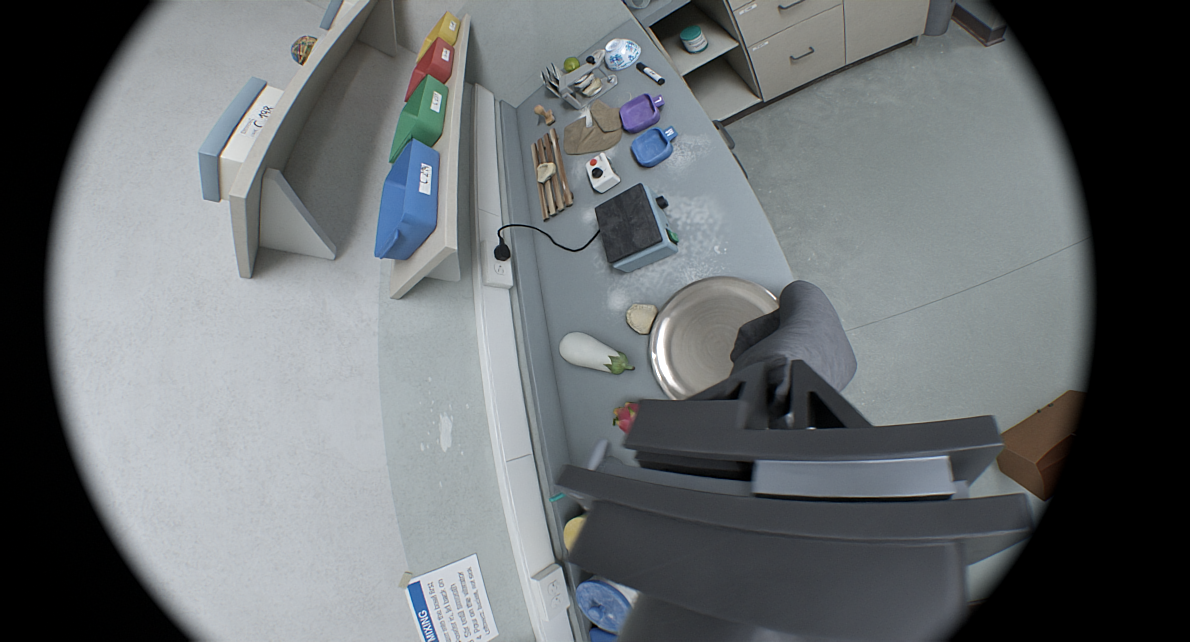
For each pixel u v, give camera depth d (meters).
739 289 0.481
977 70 0.517
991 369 0.553
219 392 0.260
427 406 0.503
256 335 0.324
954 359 0.665
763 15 0.738
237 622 0.138
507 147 0.946
